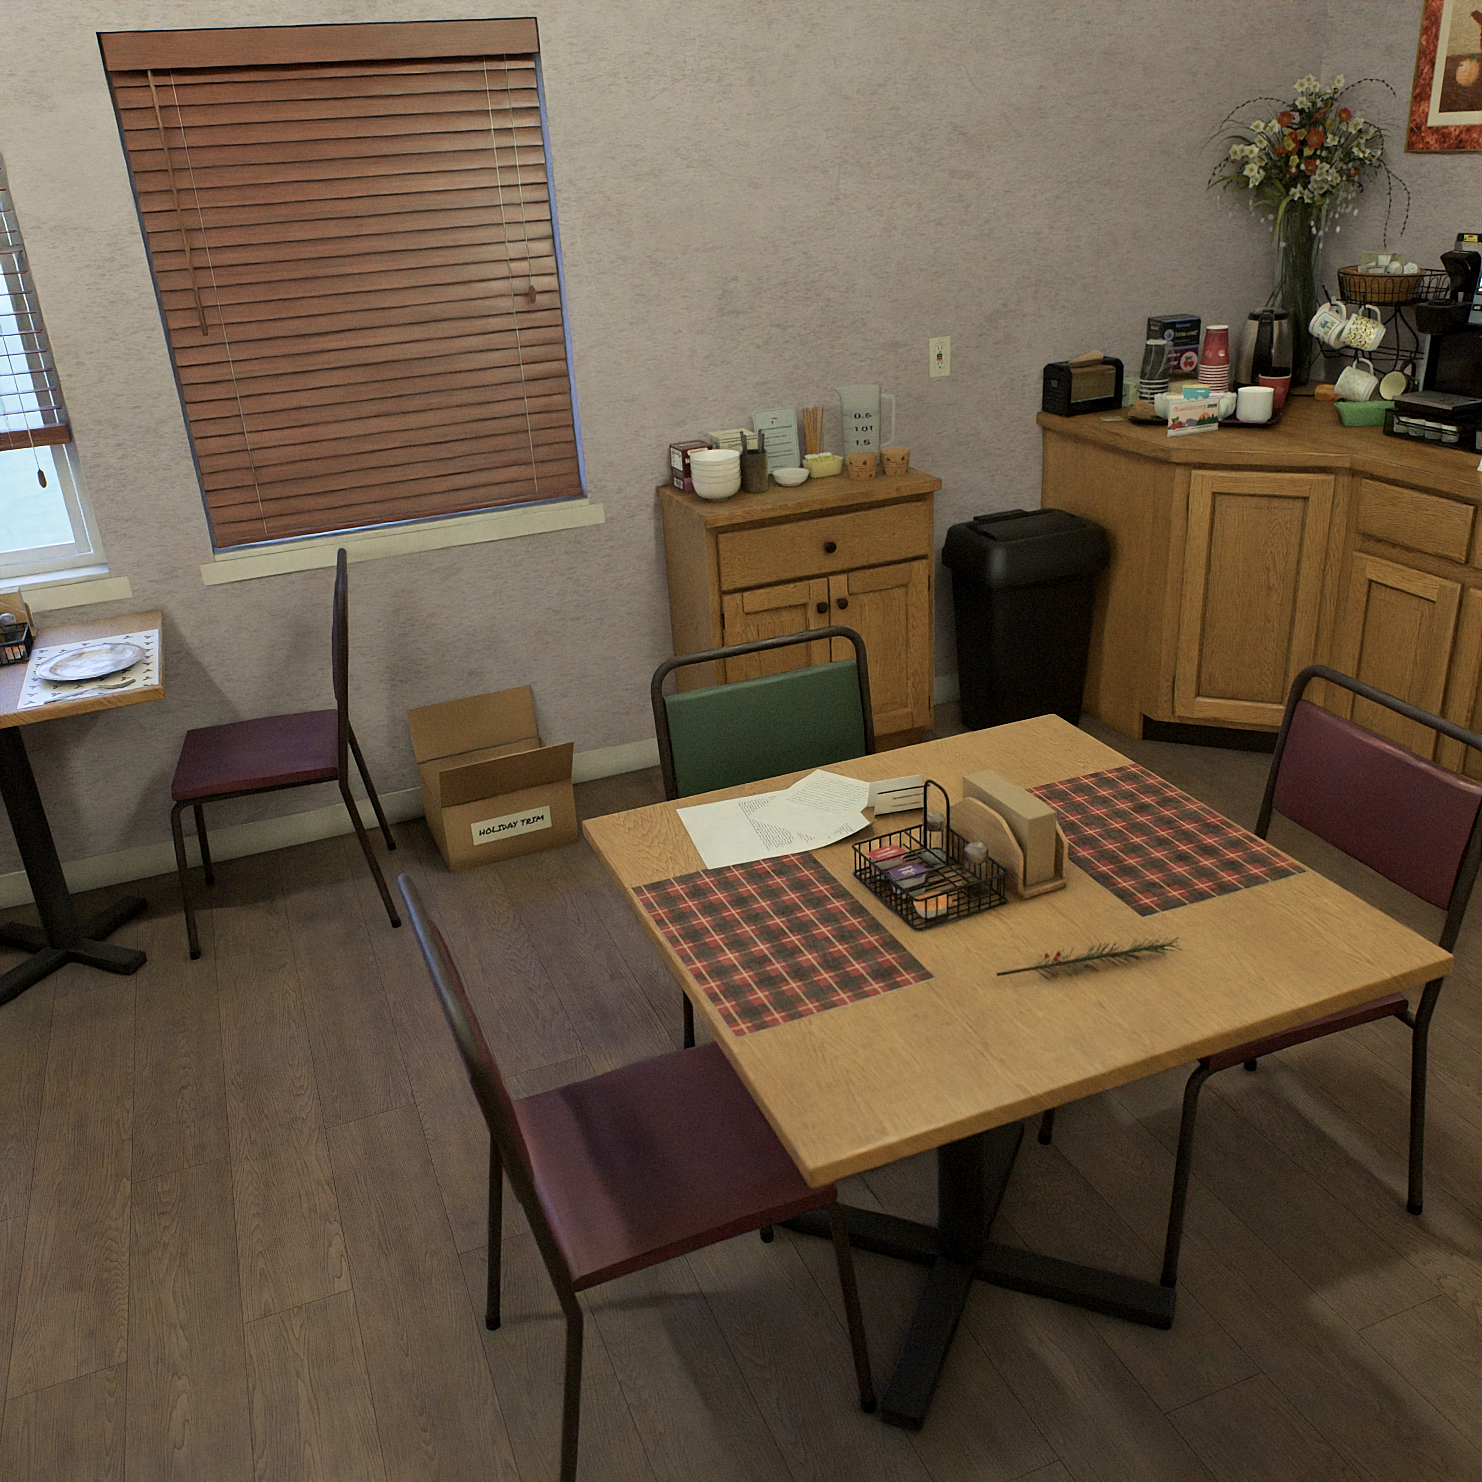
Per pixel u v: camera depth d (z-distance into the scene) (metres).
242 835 3.773
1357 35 4.021
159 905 3.571
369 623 3.696
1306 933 1.803
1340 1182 2.412
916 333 3.984
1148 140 4.036
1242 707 3.886
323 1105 2.776
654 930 1.908
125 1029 3.064
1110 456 3.969
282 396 3.432
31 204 3.064
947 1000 1.713
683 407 3.803
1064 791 2.218
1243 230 4.271
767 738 2.626
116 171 3.101
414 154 3.346
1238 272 4.321
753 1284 2.278
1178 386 4.176
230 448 3.426
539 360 3.630
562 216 3.498
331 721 3.461
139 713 3.557
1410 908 3.204
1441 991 2.903
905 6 3.627
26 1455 2.058
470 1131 2.676
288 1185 2.566
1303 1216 2.344
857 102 3.673
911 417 4.078
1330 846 3.489
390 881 3.615
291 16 3.118
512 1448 2.019
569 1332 1.720
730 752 2.605
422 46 3.221
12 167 3.026
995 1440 1.983
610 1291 2.283
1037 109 3.871
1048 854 1.927
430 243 3.426
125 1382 2.171
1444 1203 2.352
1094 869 1.985
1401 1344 2.093
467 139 3.373
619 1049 2.888
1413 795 2.129
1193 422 3.819
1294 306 4.235
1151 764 3.985
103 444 3.295
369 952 3.299
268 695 3.665
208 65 3.076
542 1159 1.921
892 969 1.781
